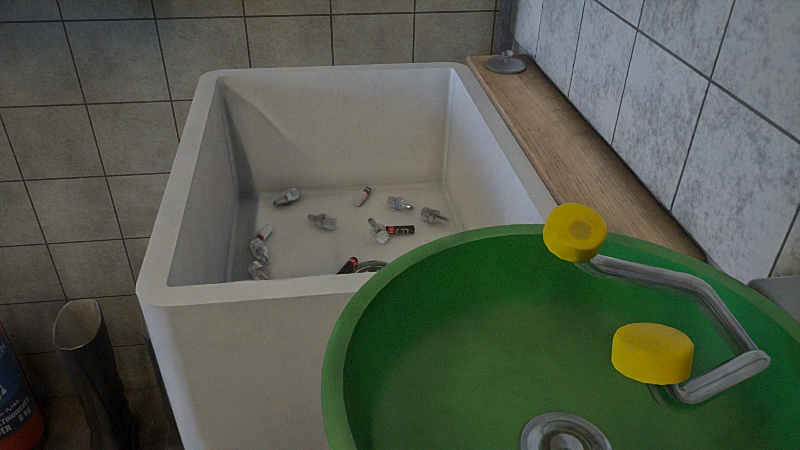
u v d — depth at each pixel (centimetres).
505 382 44.9
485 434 41.3
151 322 60.2
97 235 132.1
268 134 112.0
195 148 83.8
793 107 50.4
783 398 39.6
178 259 67.0
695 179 64.0
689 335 45.6
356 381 39.5
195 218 77.7
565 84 94.8
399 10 115.0
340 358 36.9
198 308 59.1
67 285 137.9
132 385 156.9
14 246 130.8
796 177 50.6
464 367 45.7
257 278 96.6
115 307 143.0
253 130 111.2
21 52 109.9
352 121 112.9
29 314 140.8
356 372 39.7
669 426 41.9
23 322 141.7
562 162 80.3
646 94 72.2
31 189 124.3
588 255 35.9
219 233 94.6
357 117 112.6
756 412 41.0
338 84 108.8
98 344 124.4
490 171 90.7
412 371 44.7
